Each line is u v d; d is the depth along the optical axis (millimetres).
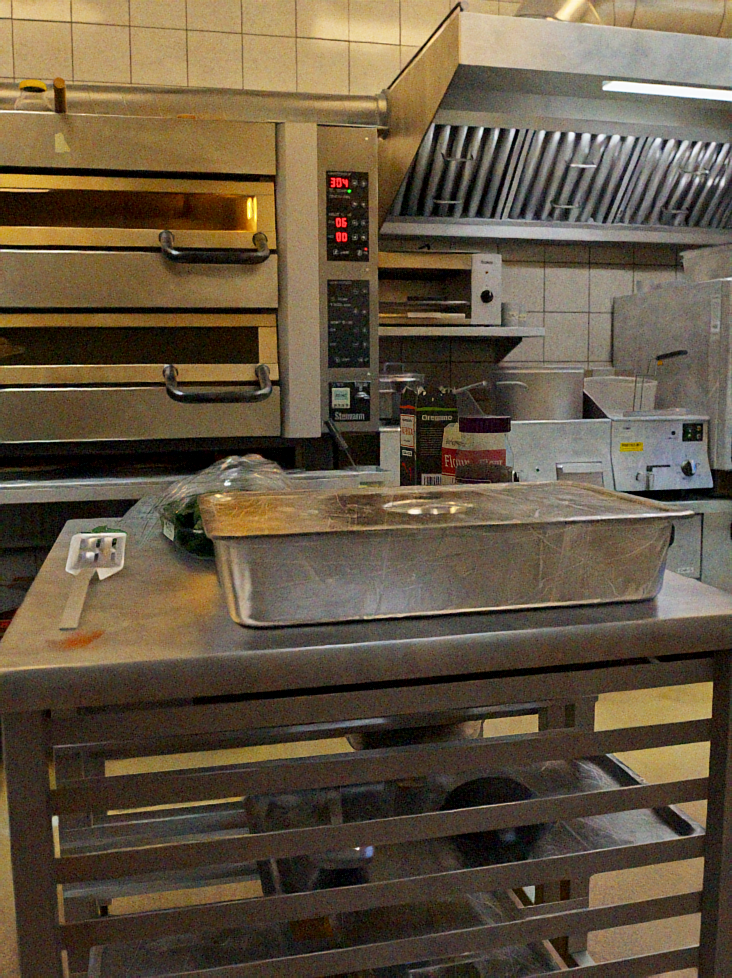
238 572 893
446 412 1567
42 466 2571
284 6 3284
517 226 3438
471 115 3049
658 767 2361
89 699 807
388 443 2808
